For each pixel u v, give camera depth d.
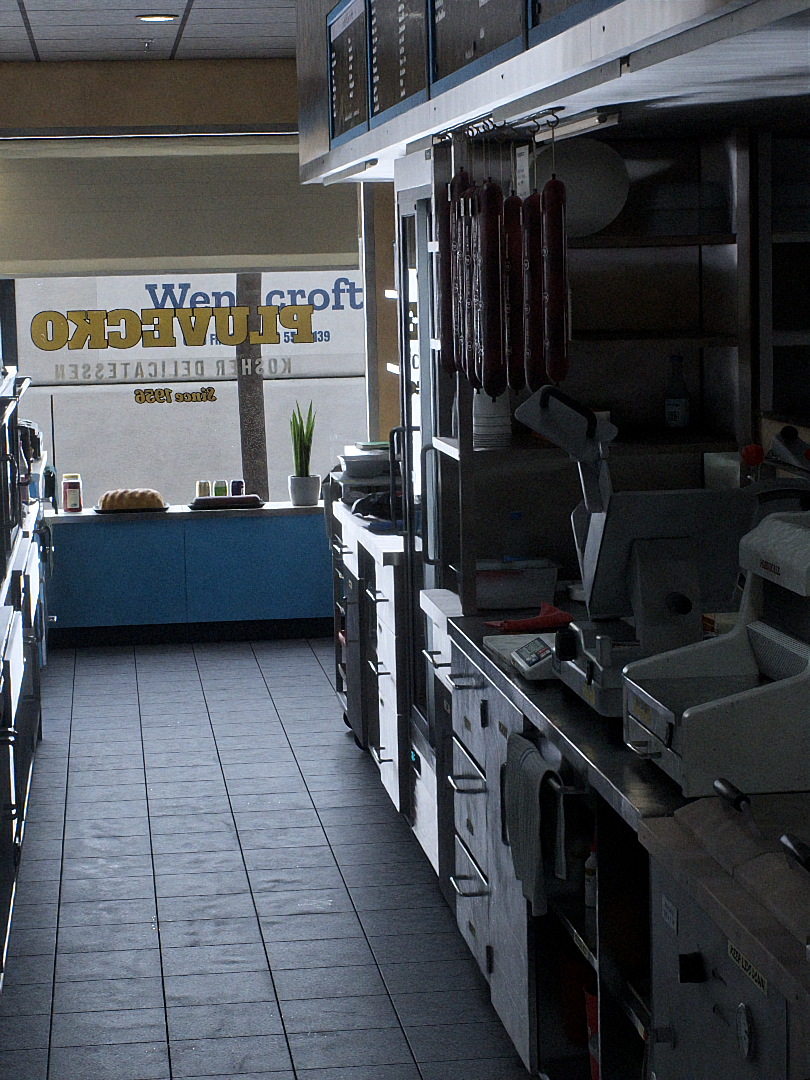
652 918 3.822
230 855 7.612
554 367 5.122
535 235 5.309
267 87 11.962
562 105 4.982
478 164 6.441
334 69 8.047
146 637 11.891
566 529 6.568
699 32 3.264
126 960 6.487
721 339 6.046
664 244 6.006
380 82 6.767
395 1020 5.920
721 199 6.076
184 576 11.852
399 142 6.291
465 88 5.126
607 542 4.535
